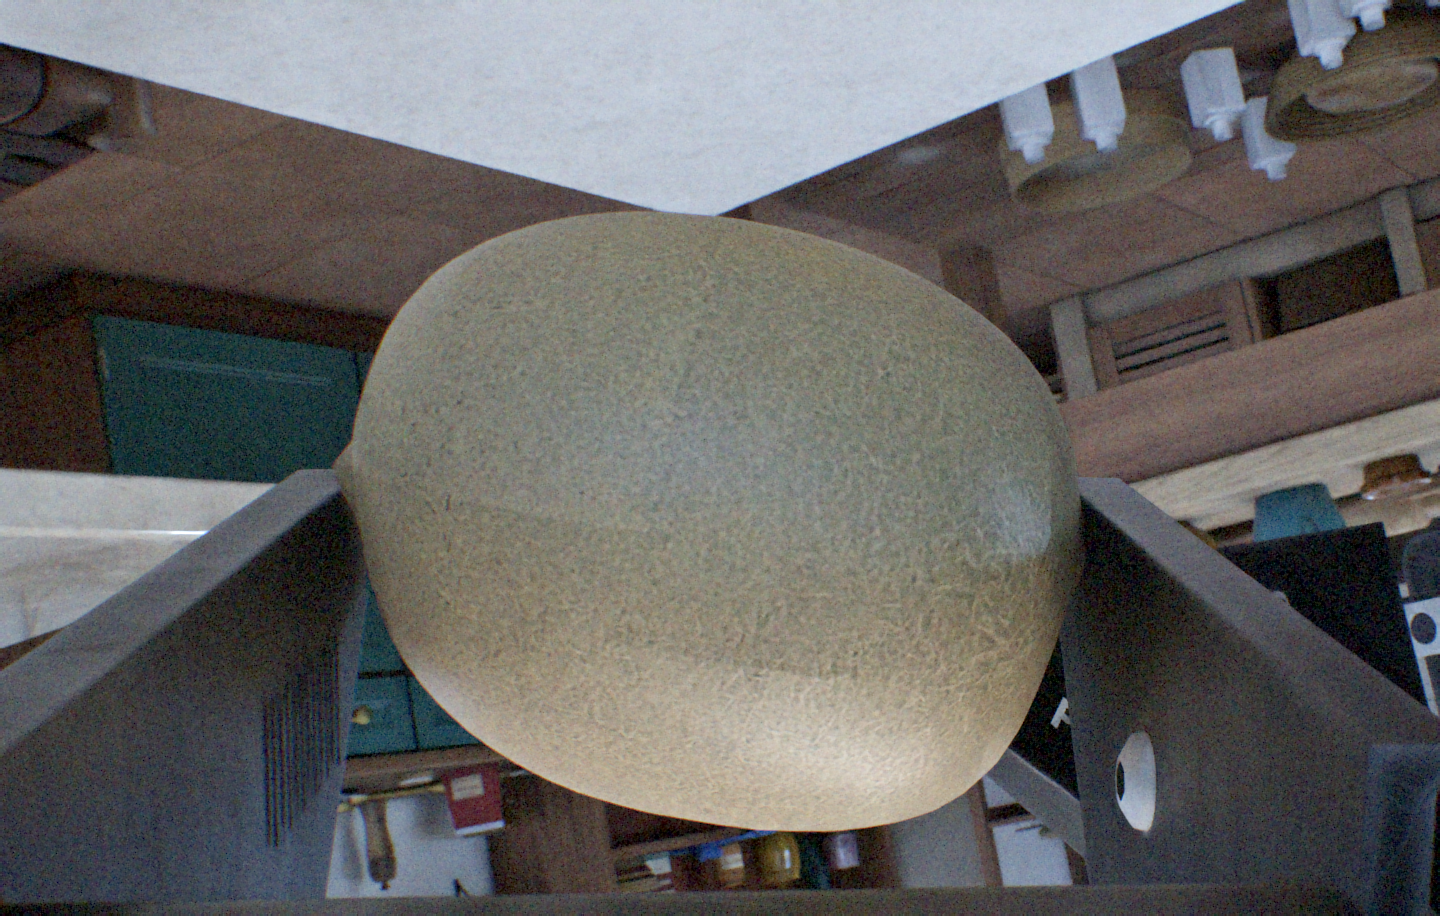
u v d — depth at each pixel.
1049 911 0.073
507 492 0.113
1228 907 0.074
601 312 0.116
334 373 3.506
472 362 0.115
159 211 2.984
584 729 0.121
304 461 3.403
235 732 0.104
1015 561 0.119
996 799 5.363
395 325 0.122
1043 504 0.121
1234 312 4.410
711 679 0.116
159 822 0.090
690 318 0.116
